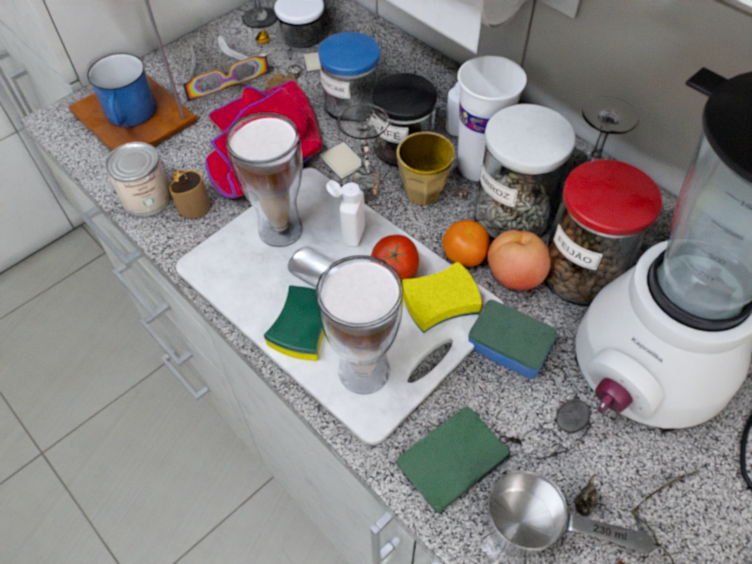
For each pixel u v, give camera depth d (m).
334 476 0.988
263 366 0.845
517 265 0.847
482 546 0.718
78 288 1.994
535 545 0.716
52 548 1.570
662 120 0.858
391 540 0.951
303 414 0.808
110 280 2.009
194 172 0.966
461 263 0.905
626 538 0.672
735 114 0.541
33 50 1.194
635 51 0.829
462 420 0.791
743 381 0.824
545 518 0.732
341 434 0.792
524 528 0.726
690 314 0.678
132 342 1.885
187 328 1.206
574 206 0.776
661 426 0.776
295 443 1.070
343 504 1.069
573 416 0.801
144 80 1.048
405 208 0.992
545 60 0.942
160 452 1.700
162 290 1.166
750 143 0.522
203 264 0.924
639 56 0.829
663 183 0.915
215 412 1.760
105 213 1.013
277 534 1.581
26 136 1.822
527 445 0.781
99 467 1.680
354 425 0.786
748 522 0.728
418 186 0.949
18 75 1.337
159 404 1.776
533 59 0.957
